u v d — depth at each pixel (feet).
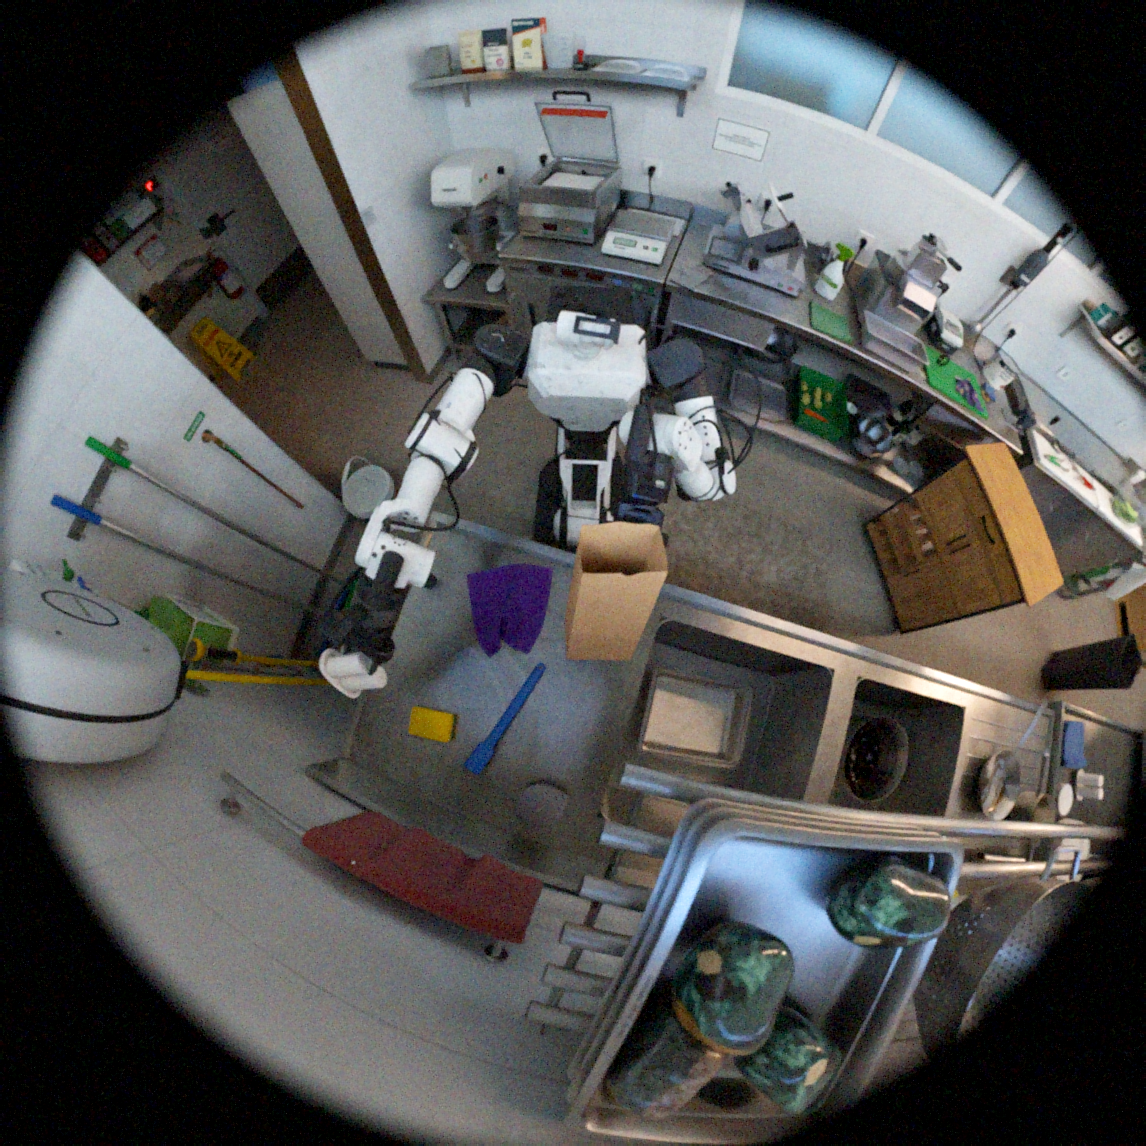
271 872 1.161
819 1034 0.529
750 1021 0.476
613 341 2.268
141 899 0.605
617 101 3.299
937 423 4.411
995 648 5.866
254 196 5.753
